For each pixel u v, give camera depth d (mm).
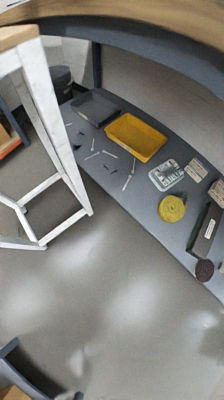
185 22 59
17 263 788
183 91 659
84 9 90
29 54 116
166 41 106
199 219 682
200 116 696
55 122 237
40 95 176
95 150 814
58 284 766
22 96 356
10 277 753
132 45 135
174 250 646
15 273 765
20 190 952
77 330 673
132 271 810
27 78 143
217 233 676
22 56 113
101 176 760
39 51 120
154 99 845
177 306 735
